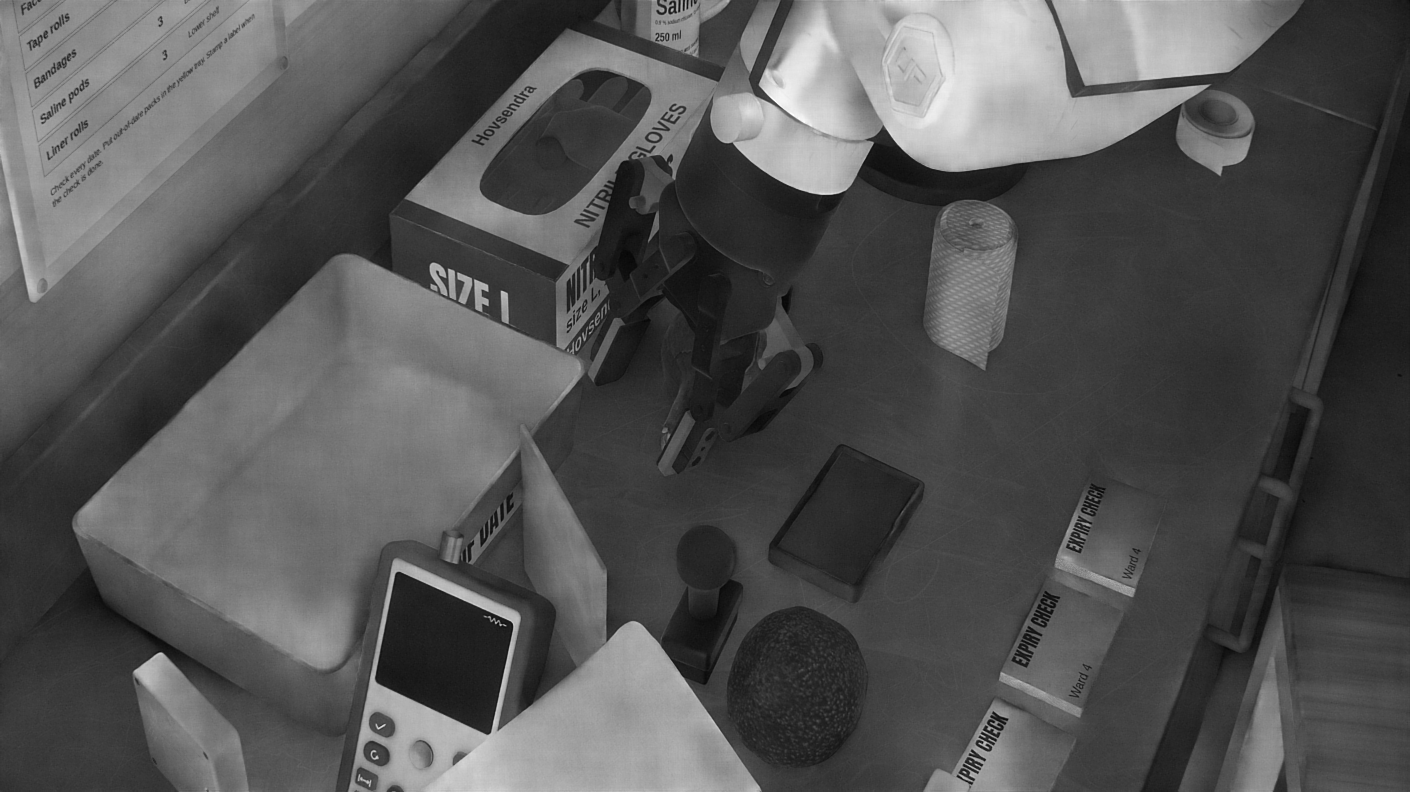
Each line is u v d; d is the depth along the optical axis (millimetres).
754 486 1178
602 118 1332
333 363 1230
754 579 1125
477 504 1074
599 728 906
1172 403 1245
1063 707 1066
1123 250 1353
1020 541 1155
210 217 1156
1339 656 1067
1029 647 1088
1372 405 2640
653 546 1140
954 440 1213
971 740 1041
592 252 1227
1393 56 1548
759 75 849
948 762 1039
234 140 1155
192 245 1147
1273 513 2487
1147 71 832
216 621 1013
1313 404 1384
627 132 1334
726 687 1069
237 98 1133
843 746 1044
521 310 1217
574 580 1035
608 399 1225
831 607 1113
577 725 909
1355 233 2293
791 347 915
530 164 1311
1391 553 2445
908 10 782
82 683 1049
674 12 1415
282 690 1020
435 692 945
